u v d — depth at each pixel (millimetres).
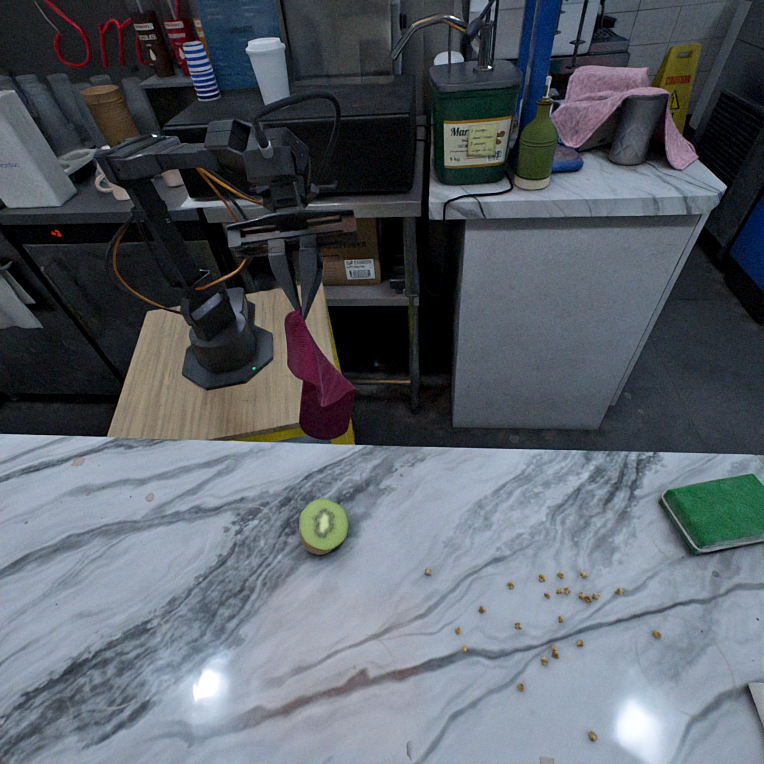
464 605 423
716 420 1629
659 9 3147
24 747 373
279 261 484
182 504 520
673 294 2159
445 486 514
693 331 1967
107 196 1245
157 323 1091
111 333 1521
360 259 1321
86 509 524
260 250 519
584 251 1103
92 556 483
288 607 433
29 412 1900
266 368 952
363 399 1822
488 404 1576
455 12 1345
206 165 582
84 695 394
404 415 1750
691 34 3234
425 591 435
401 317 2175
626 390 1758
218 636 419
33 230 1239
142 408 895
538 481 510
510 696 371
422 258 1937
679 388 1746
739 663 377
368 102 1057
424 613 421
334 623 420
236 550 477
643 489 493
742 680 369
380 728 362
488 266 1159
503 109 944
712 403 1684
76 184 1323
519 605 420
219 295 910
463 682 380
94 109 1347
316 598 437
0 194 1193
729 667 376
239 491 527
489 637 403
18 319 1427
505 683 378
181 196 1209
